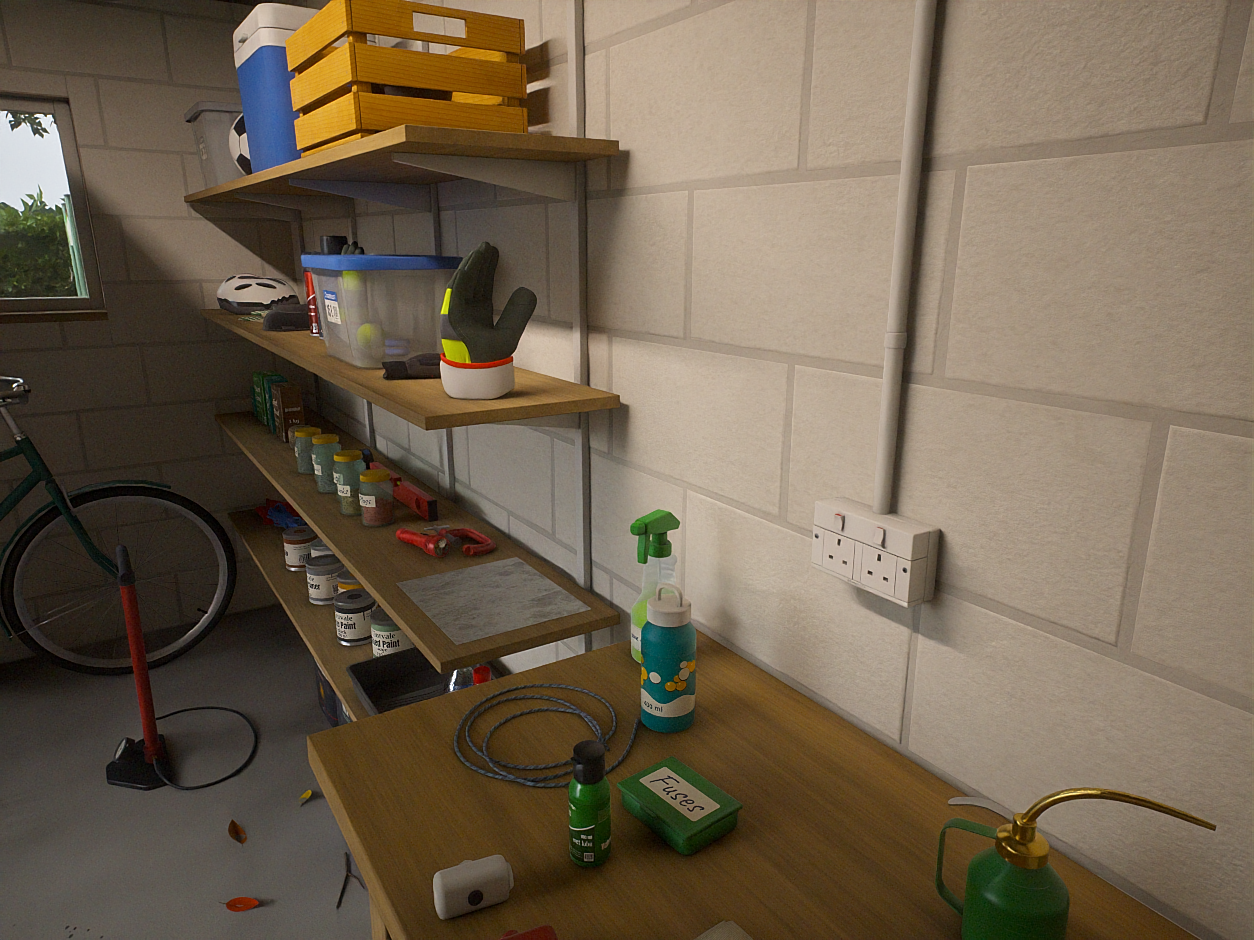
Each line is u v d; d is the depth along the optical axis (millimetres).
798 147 1040
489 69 1433
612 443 1513
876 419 994
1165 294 719
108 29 2922
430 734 1069
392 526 2003
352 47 1313
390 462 2586
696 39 1170
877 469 974
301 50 1532
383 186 1962
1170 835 782
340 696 2047
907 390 951
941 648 964
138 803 2372
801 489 1116
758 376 1158
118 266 3075
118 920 1973
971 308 870
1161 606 757
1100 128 745
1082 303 776
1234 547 703
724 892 812
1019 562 866
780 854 861
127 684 3000
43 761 2569
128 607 2402
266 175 1905
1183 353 714
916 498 962
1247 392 680
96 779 2479
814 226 1035
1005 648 895
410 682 2087
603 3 1343
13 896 2053
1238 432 690
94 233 3018
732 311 1184
